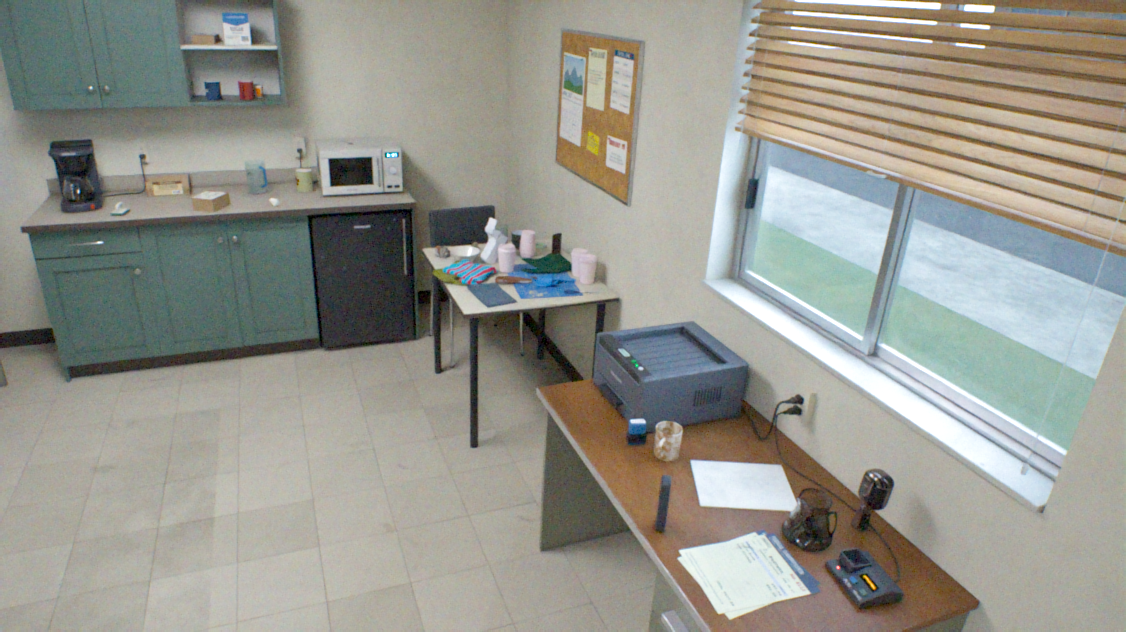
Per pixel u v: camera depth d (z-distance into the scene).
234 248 3.903
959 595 1.736
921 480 1.865
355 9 4.174
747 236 2.652
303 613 2.528
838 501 2.057
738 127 2.469
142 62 3.619
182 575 2.657
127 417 3.595
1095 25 1.379
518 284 3.485
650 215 3.077
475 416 3.430
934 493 1.829
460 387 4.032
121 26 3.525
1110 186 1.389
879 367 2.105
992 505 1.672
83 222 3.546
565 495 2.797
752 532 1.921
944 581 1.778
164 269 3.820
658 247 3.042
